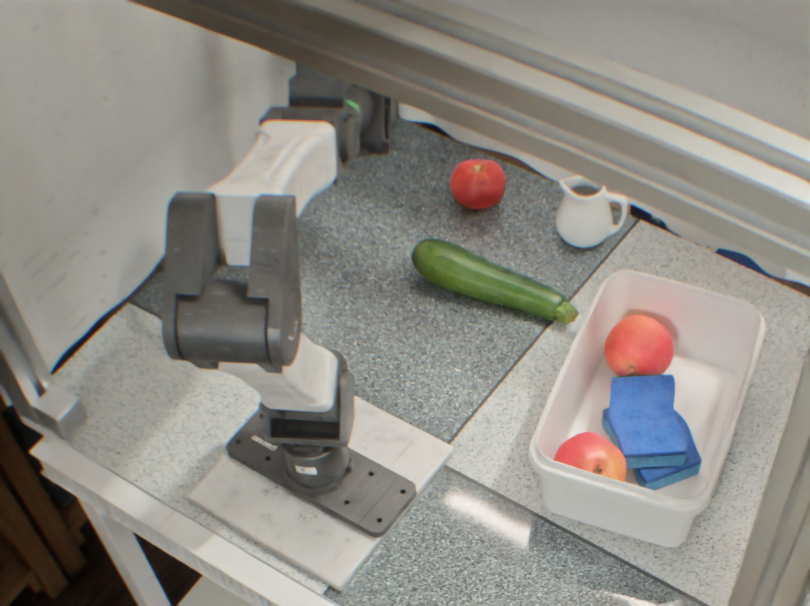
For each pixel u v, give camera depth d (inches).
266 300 33.38
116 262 51.48
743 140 19.69
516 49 20.71
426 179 57.22
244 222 33.80
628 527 47.13
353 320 52.86
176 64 48.40
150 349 51.94
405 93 21.73
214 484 48.16
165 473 48.87
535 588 46.77
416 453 49.06
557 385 46.61
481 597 46.53
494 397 51.00
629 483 49.04
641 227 55.98
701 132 20.05
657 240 55.60
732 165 19.23
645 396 48.50
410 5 21.19
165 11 23.32
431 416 50.47
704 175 19.51
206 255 33.26
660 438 47.54
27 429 71.32
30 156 43.91
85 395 50.71
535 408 50.78
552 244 55.29
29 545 74.99
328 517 47.54
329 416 43.69
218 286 33.65
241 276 54.03
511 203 56.53
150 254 53.47
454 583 46.78
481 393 51.09
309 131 37.86
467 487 48.85
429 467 48.75
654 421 47.93
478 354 52.08
